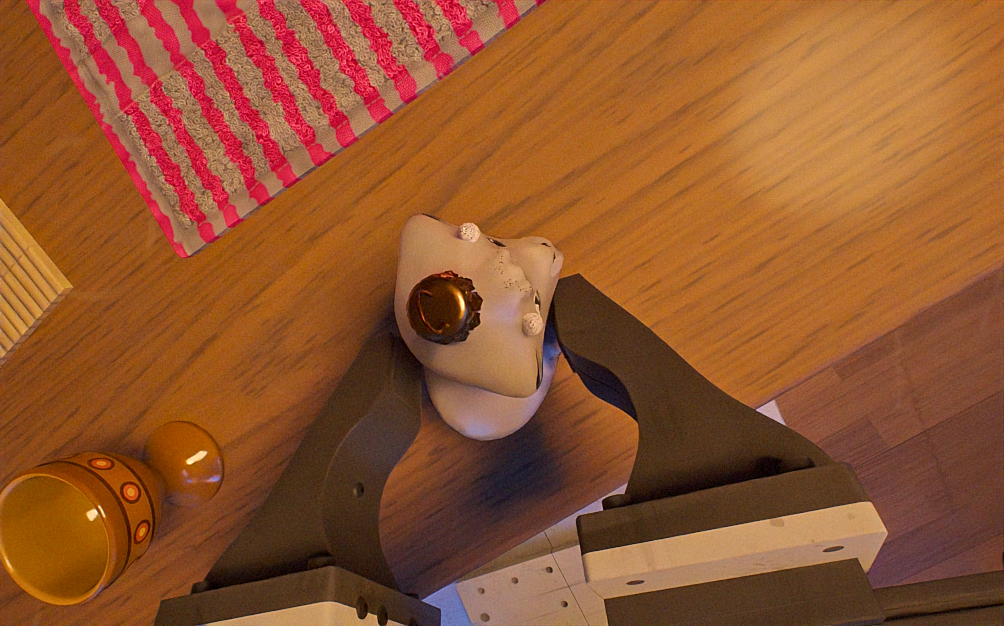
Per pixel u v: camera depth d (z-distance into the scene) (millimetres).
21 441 249
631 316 124
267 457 227
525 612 502
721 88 182
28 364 244
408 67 196
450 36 192
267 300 220
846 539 74
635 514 86
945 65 170
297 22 202
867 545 77
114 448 240
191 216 218
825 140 179
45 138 230
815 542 74
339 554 115
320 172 210
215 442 229
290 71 204
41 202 234
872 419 881
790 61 178
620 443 201
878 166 177
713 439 98
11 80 230
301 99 204
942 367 856
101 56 217
